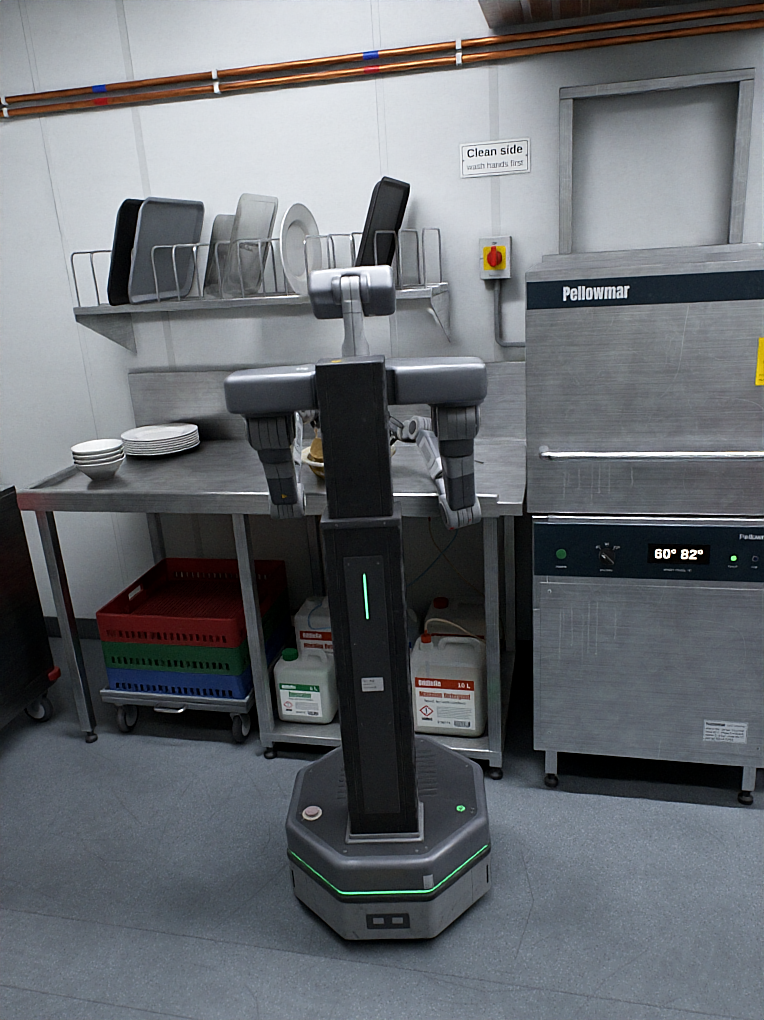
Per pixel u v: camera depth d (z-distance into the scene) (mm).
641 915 1889
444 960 1805
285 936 1896
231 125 2644
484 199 2543
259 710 2511
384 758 1760
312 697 2521
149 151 2733
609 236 2496
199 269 2828
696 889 1953
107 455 2491
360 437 1549
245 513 2250
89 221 2862
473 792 1972
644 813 2219
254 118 2621
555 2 2157
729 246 2323
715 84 2273
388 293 1636
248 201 2424
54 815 2367
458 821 1877
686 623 2055
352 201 2636
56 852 2217
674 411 1905
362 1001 1720
